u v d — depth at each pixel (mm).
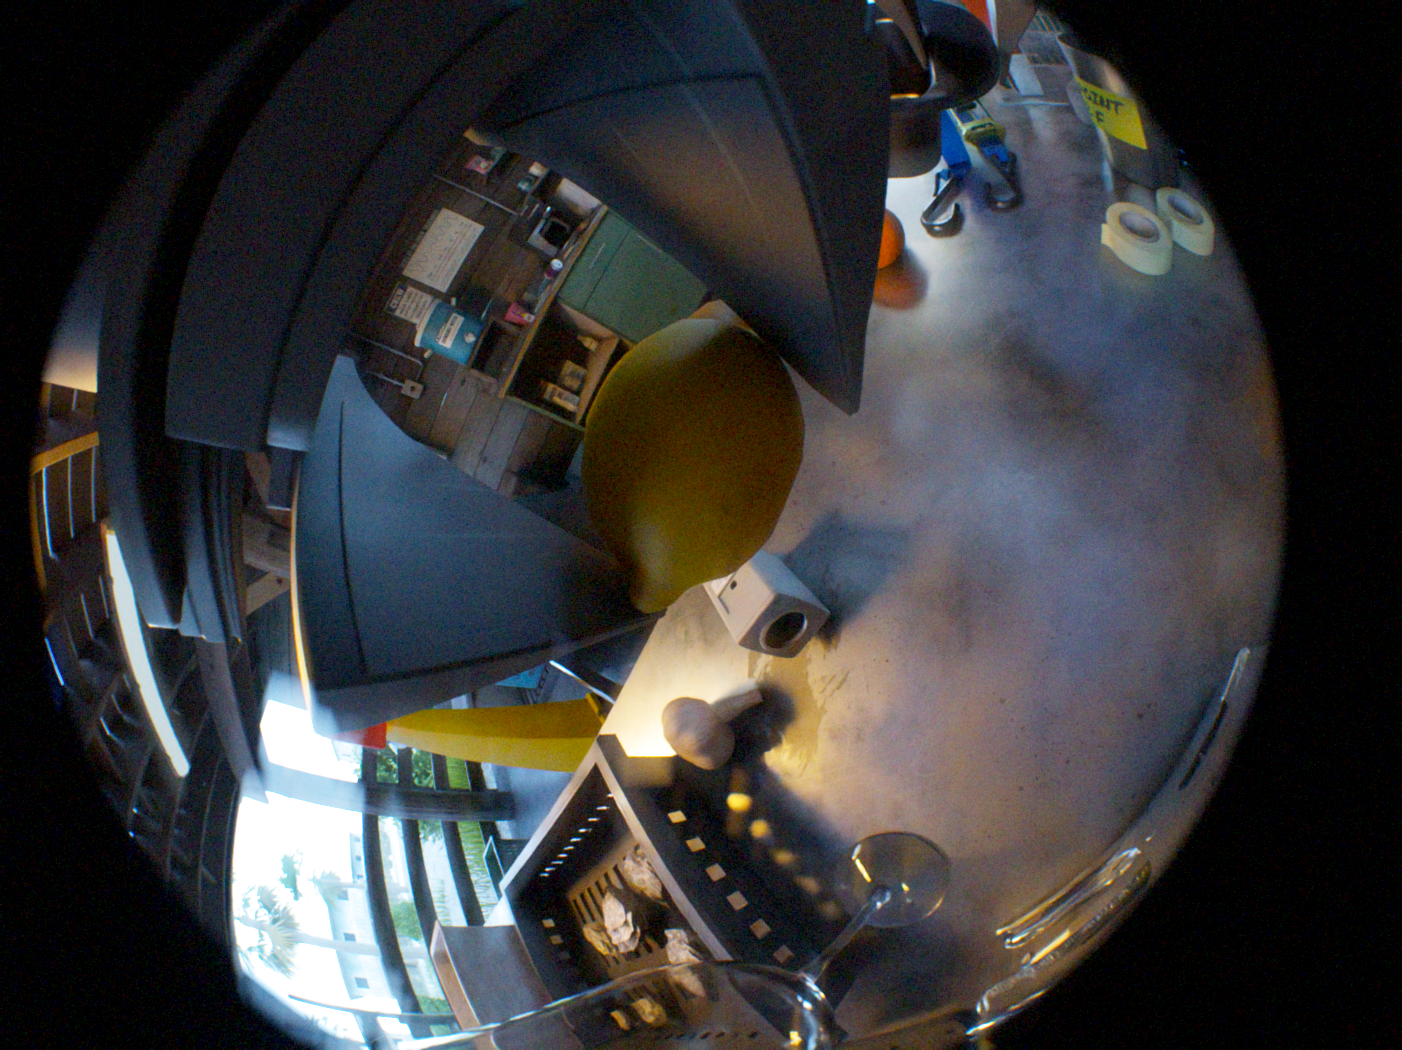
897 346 212
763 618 175
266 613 1601
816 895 124
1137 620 63
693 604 295
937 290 191
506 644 53
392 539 53
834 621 199
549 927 225
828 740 172
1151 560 63
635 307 1850
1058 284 114
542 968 164
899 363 209
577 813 236
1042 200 111
